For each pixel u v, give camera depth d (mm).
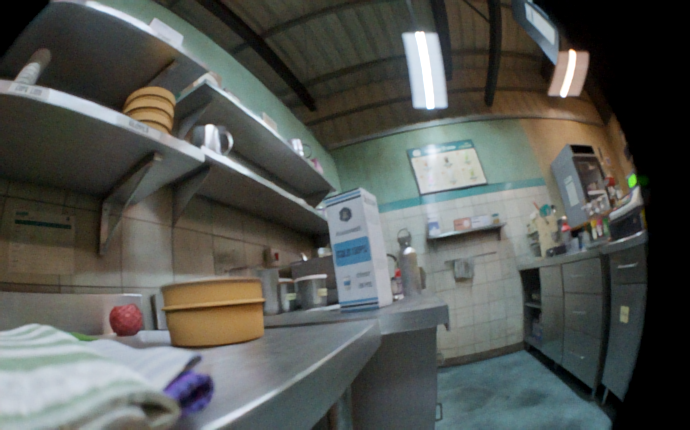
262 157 1300
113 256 615
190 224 908
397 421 395
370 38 2055
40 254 405
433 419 365
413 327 401
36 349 65
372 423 416
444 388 1820
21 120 184
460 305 2317
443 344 2369
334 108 3091
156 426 62
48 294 397
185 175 777
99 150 388
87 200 543
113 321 454
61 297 430
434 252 2479
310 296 1048
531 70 1571
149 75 530
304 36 2040
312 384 155
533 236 1870
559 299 1097
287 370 159
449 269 2396
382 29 1877
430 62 2277
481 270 2226
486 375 1736
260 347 264
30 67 160
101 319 525
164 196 809
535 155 1828
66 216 481
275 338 324
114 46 361
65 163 374
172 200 822
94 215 565
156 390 65
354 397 437
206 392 105
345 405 338
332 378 186
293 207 1241
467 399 1465
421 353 391
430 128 2488
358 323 362
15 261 333
